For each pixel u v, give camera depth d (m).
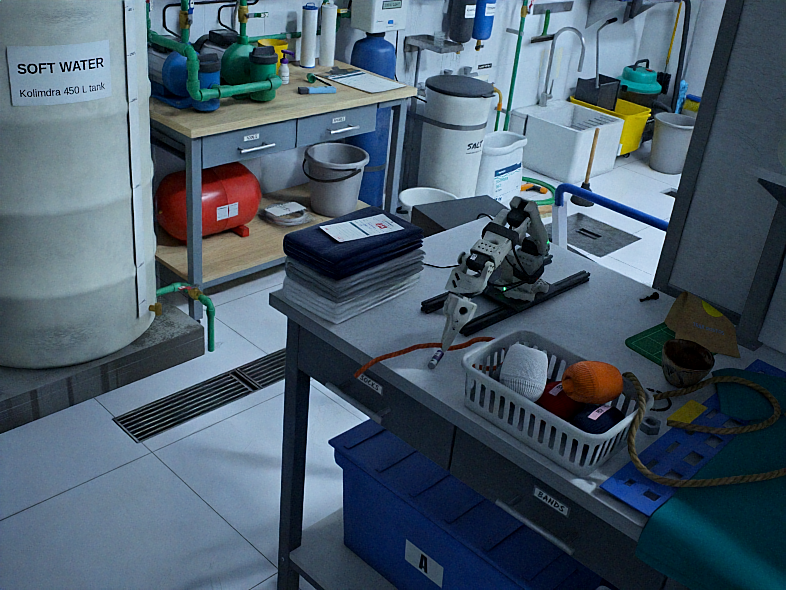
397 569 1.931
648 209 4.761
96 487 2.426
